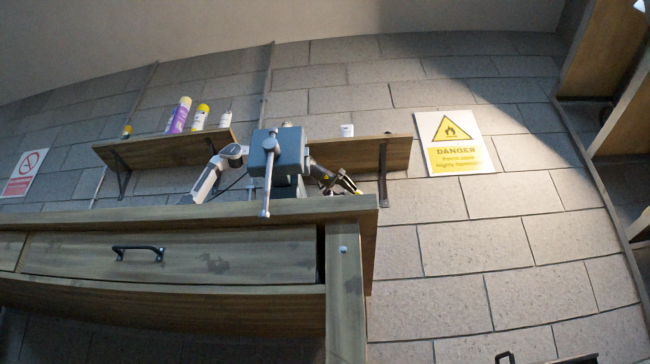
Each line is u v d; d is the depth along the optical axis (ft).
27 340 3.872
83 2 6.003
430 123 5.200
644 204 3.834
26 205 5.464
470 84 5.678
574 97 4.967
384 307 3.724
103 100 7.018
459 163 4.689
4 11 5.764
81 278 2.239
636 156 4.110
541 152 4.639
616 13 3.572
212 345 3.697
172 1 6.245
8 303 3.543
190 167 5.370
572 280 3.493
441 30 6.789
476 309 3.539
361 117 5.509
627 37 3.848
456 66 6.013
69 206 5.270
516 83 5.576
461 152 4.797
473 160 4.686
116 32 6.738
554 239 3.843
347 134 4.780
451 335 3.423
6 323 4.048
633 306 3.113
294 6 6.458
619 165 4.308
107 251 2.341
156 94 6.751
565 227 3.905
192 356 3.638
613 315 3.128
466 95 5.522
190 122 6.027
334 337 1.804
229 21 6.717
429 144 4.959
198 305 2.353
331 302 1.924
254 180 5.034
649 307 2.836
